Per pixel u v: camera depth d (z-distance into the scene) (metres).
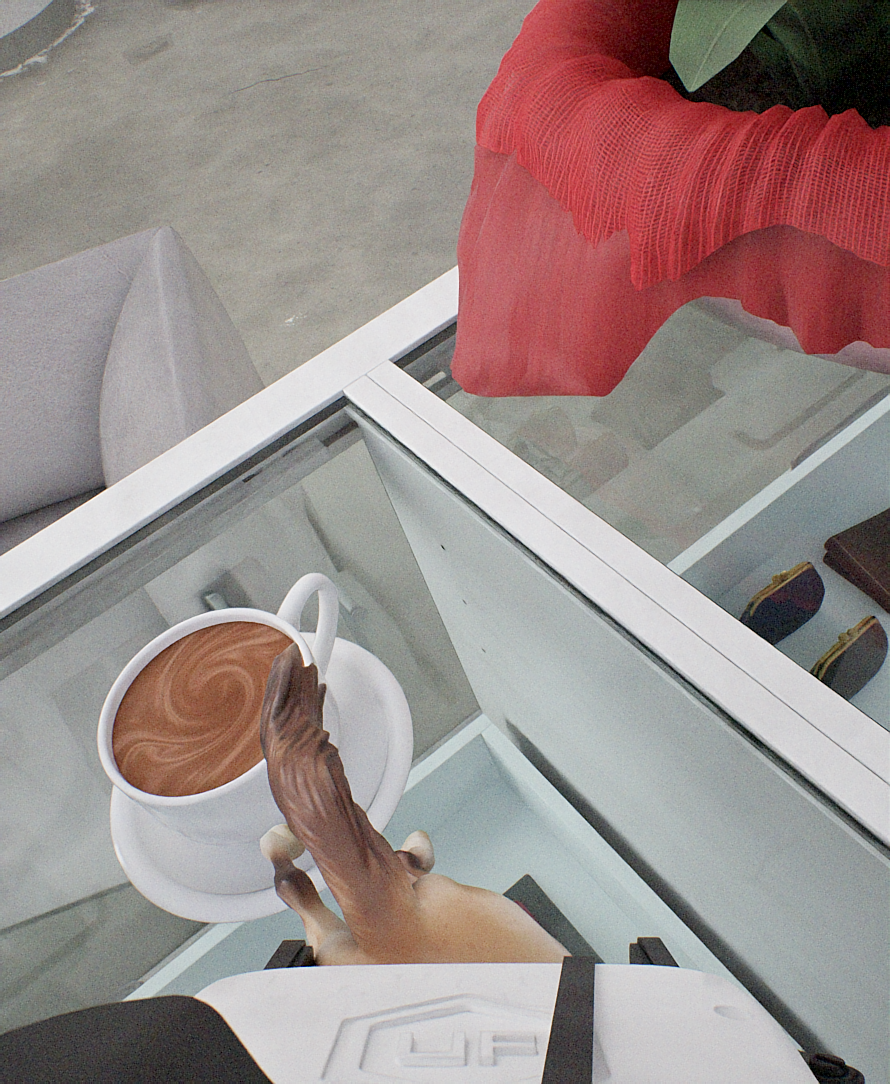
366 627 1.764
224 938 0.800
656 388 1.984
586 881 0.844
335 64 3.331
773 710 0.441
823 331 0.474
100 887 1.189
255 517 1.115
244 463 0.641
